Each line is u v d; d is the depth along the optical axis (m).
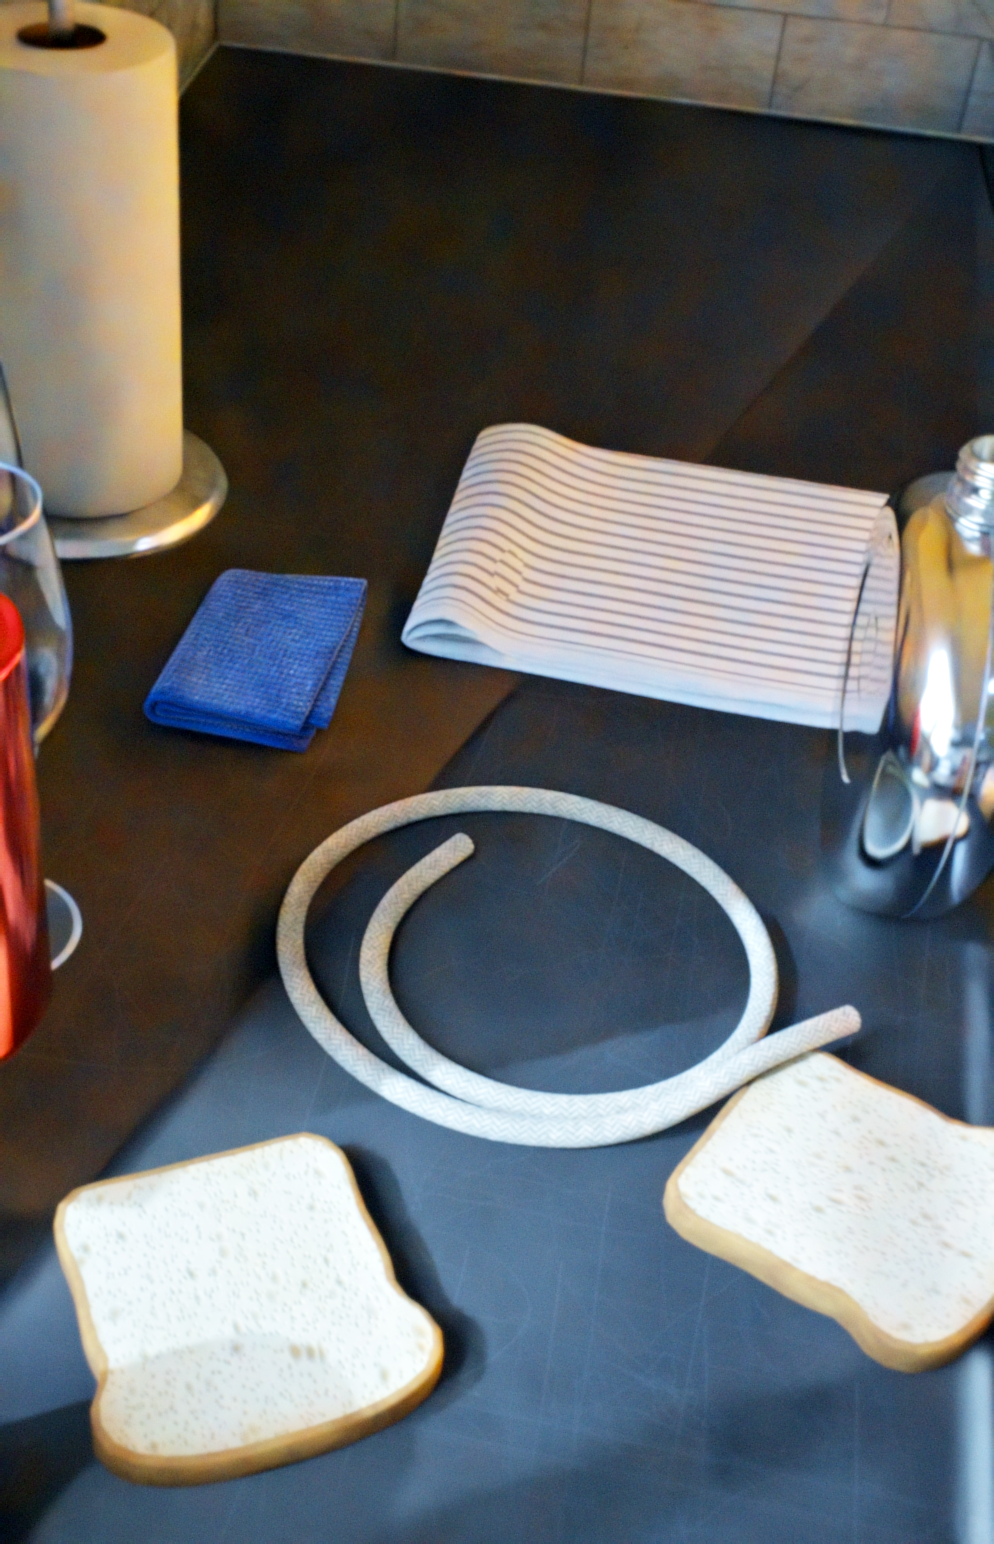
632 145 1.480
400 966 0.754
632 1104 0.695
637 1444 0.597
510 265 1.285
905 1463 0.600
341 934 0.765
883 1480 0.595
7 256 0.885
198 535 0.988
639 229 1.352
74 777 0.827
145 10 1.363
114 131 0.852
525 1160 0.682
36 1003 0.622
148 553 0.969
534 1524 0.573
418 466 1.063
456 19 1.546
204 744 0.853
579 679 0.914
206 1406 0.580
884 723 0.707
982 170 1.503
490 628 0.921
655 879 0.807
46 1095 0.687
